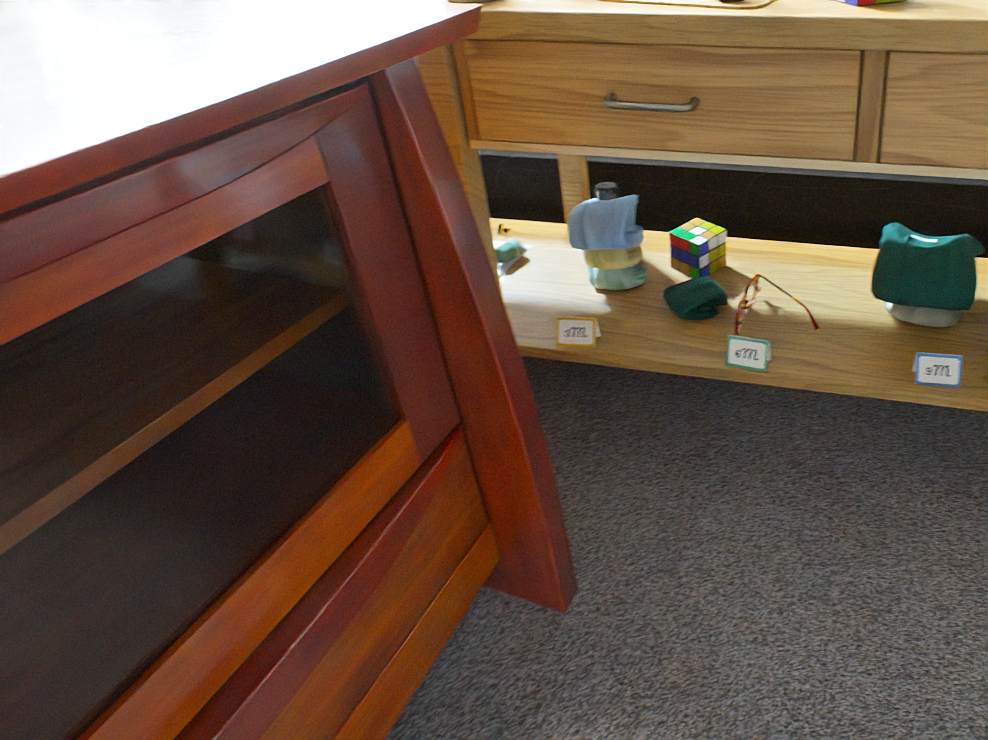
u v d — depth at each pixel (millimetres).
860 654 842
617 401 1253
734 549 976
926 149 766
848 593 913
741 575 940
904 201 1267
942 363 921
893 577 933
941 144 760
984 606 894
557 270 1214
